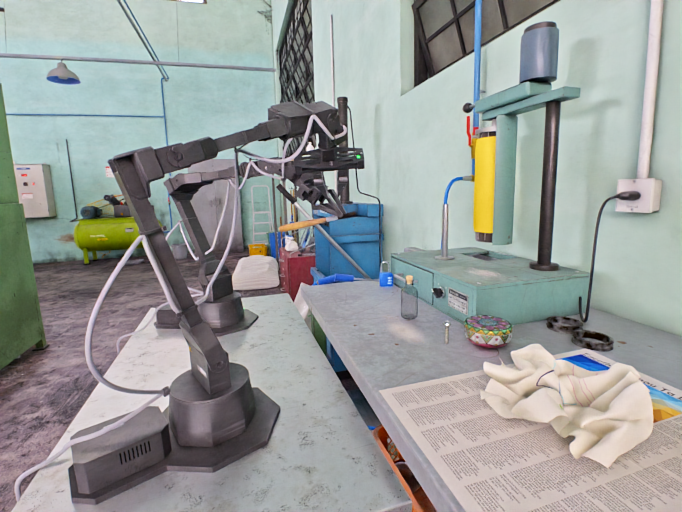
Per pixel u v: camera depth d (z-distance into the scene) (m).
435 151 1.556
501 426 0.443
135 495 0.443
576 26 0.877
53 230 6.298
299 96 4.812
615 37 0.788
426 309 0.894
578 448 0.388
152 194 6.681
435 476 0.369
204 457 0.496
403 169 1.868
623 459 0.380
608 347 0.639
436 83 1.508
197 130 6.744
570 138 0.920
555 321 0.778
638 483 0.348
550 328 0.744
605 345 0.637
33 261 6.276
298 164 0.735
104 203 6.299
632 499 0.330
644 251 0.765
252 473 0.477
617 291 0.829
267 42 6.871
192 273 5.137
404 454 0.431
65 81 5.337
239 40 6.724
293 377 0.728
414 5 1.714
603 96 0.827
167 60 6.429
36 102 5.953
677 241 0.703
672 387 0.513
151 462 0.482
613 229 0.828
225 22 6.610
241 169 0.915
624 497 0.333
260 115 7.031
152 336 0.960
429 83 1.562
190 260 6.184
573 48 0.890
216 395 0.524
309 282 3.351
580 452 0.386
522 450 0.401
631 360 0.600
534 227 1.057
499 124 0.951
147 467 0.479
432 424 0.452
